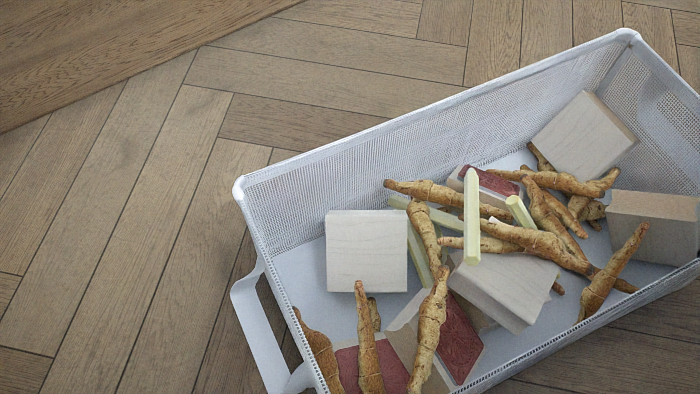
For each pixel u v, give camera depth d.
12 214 0.577
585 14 0.742
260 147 0.624
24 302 0.529
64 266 0.548
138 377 0.495
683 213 0.468
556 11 0.744
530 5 0.749
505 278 0.456
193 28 0.713
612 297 0.531
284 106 0.655
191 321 0.522
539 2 0.753
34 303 0.529
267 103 0.657
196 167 0.610
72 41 0.700
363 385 0.423
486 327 0.484
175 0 0.740
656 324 0.526
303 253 0.551
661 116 0.507
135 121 0.641
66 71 0.674
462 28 0.725
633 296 0.374
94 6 0.733
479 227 0.456
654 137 0.545
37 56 0.686
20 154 0.616
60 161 0.612
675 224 0.472
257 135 0.633
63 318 0.522
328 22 0.727
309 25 0.724
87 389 0.489
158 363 0.502
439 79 0.679
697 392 0.494
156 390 0.490
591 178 0.553
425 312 0.413
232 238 0.567
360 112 0.652
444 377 0.426
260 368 0.408
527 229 0.441
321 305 0.524
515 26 0.728
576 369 0.504
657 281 0.379
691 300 0.538
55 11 0.727
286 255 0.550
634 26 0.732
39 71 0.674
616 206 0.502
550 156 0.579
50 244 0.560
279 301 0.411
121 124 0.639
